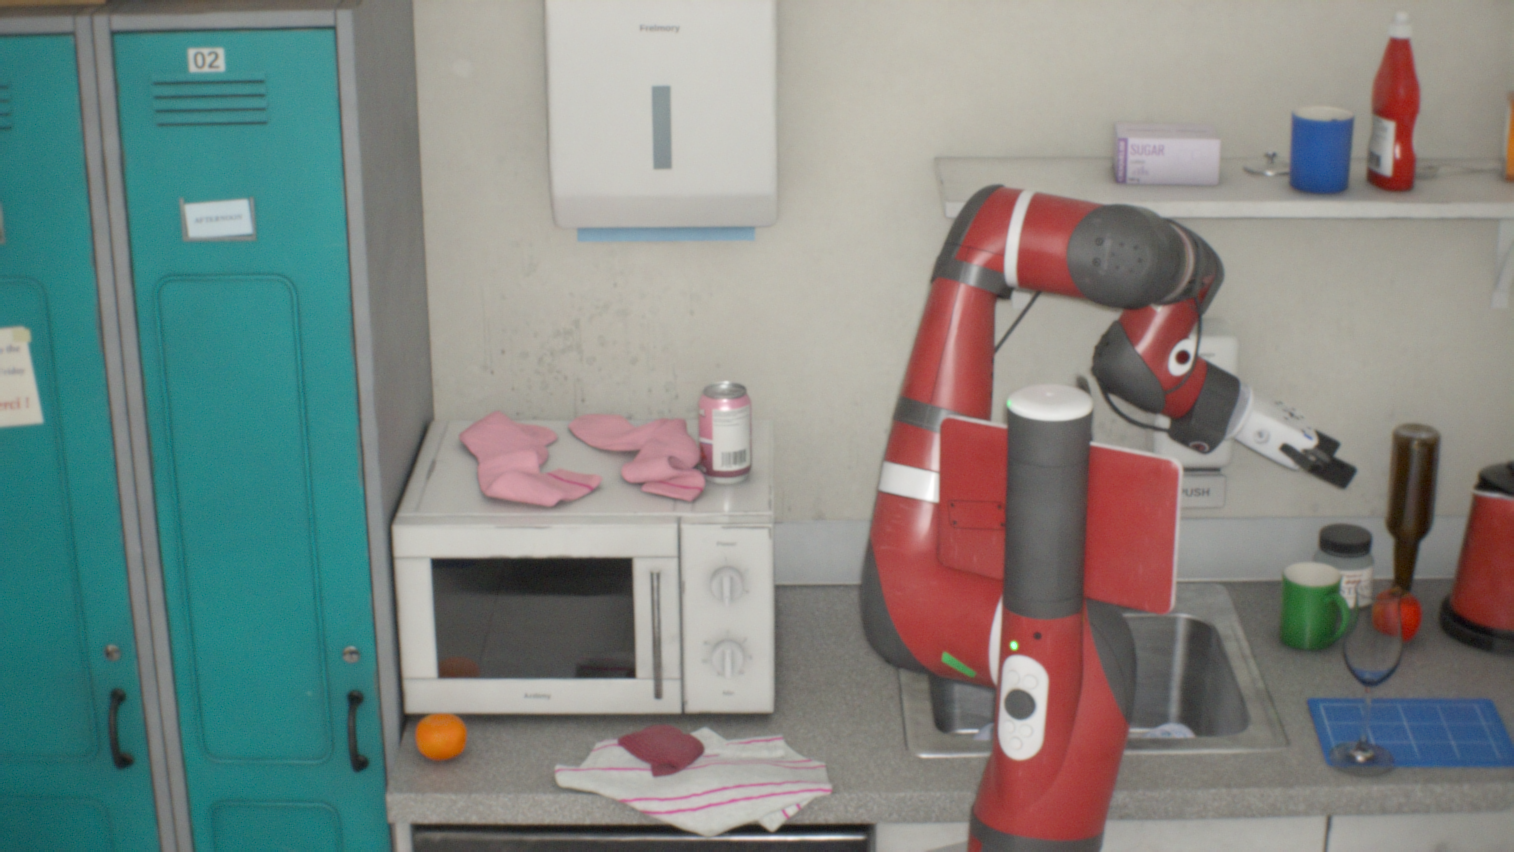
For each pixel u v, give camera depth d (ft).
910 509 8.305
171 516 9.435
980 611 8.096
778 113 10.393
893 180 10.493
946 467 7.964
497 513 9.636
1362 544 10.631
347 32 8.777
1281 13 10.232
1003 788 7.947
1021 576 7.724
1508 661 10.273
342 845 9.939
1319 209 9.776
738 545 9.561
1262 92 10.351
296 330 9.158
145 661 9.654
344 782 9.837
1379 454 10.923
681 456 10.039
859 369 10.790
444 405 10.854
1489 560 10.304
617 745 9.552
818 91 10.360
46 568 9.515
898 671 10.261
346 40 8.787
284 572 9.515
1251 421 9.611
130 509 9.426
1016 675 7.824
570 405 10.852
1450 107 10.367
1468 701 9.910
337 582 9.529
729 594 9.516
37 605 9.572
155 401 9.270
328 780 9.835
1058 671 7.797
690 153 10.010
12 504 9.421
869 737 9.720
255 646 9.627
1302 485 10.976
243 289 9.114
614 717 9.895
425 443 10.360
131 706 9.724
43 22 8.760
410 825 9.497
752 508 9.667
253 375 9.233
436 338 10.745
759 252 10.606
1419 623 10.410
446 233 10.580
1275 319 10.704
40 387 9.252
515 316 10.709
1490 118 10.383
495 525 9.539
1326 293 10.661
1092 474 7.683
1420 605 10.449
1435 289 10.652
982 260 8.297
